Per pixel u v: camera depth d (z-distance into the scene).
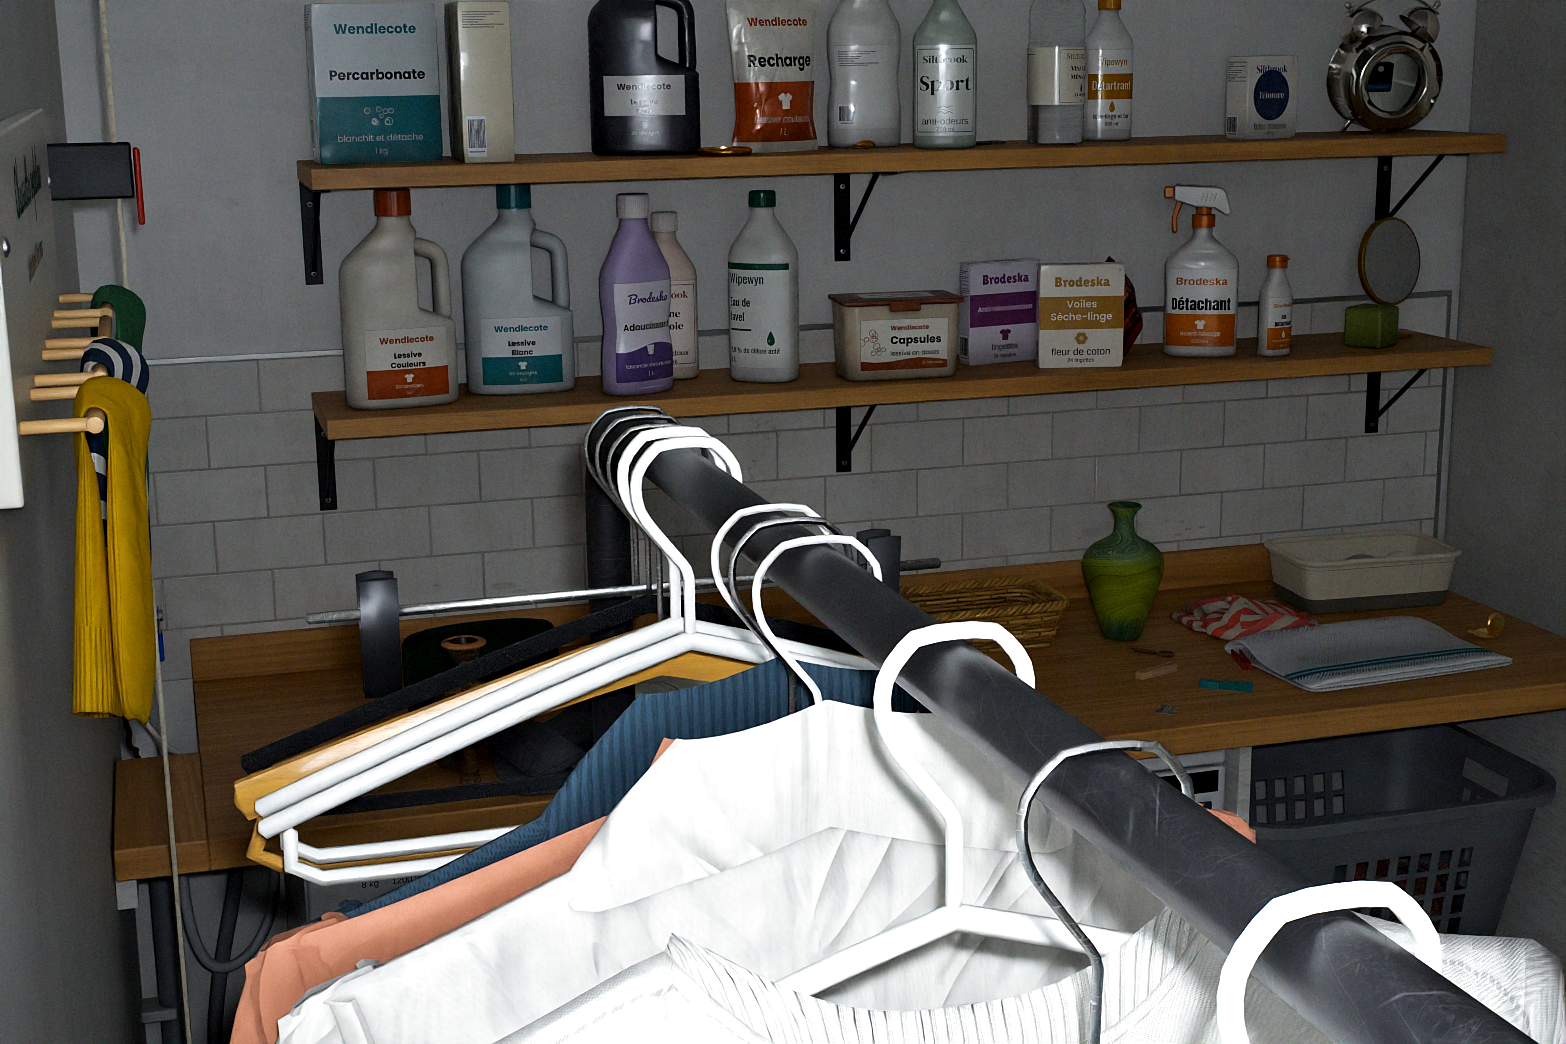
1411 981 0.415
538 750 2.482
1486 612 3.193
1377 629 3.109
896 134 2.969
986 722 0.600
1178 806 0.510
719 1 2.959
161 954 2.878
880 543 1.118
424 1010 0.772
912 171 3.097
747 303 2.908
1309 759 3.275
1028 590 3.141
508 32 2.675
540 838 0.831
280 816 0.947
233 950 3.048
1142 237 3.228
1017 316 3.079
